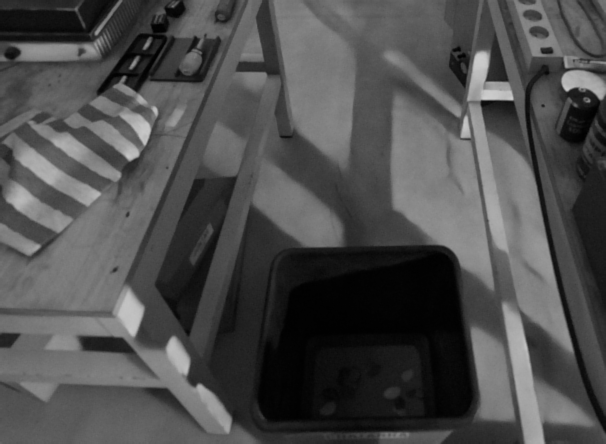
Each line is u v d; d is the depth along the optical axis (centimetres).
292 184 160.0
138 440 108.1
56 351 89.4
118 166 72.4
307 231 147.0
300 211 152.2
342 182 160.5
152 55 93.3
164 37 97.6
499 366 119.0
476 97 159.8
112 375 86.4
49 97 86.7
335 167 165.2
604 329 56.7
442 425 75.2
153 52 95.8
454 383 88.8
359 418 76.1
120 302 60.1
